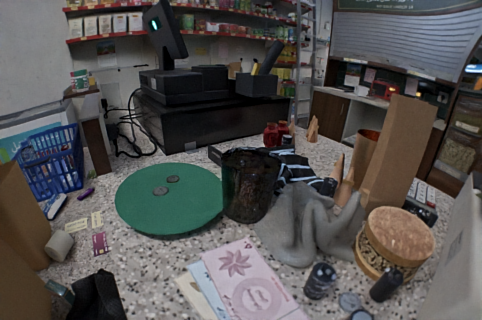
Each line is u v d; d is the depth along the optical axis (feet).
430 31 3.273
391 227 0.733
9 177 1.042
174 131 1.566
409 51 3.881
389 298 0.621
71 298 0.930
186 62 7.922
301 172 1.385
